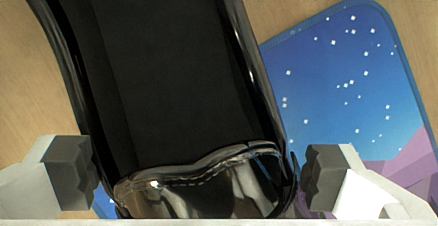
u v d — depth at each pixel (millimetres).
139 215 106
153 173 79
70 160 89
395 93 172
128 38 127
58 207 97
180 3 125
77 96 94
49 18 83
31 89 155
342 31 159
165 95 140
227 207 89
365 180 97
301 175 121
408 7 161
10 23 146
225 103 145
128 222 64
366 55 164
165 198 86
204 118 147
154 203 89
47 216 95
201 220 67
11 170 83
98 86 115
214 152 79
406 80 170
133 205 103
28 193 86
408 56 169
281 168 110
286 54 160
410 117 177
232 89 142
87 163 101
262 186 98
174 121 145
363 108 173
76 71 91
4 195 79
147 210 94
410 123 178
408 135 180
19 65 151
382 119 176
